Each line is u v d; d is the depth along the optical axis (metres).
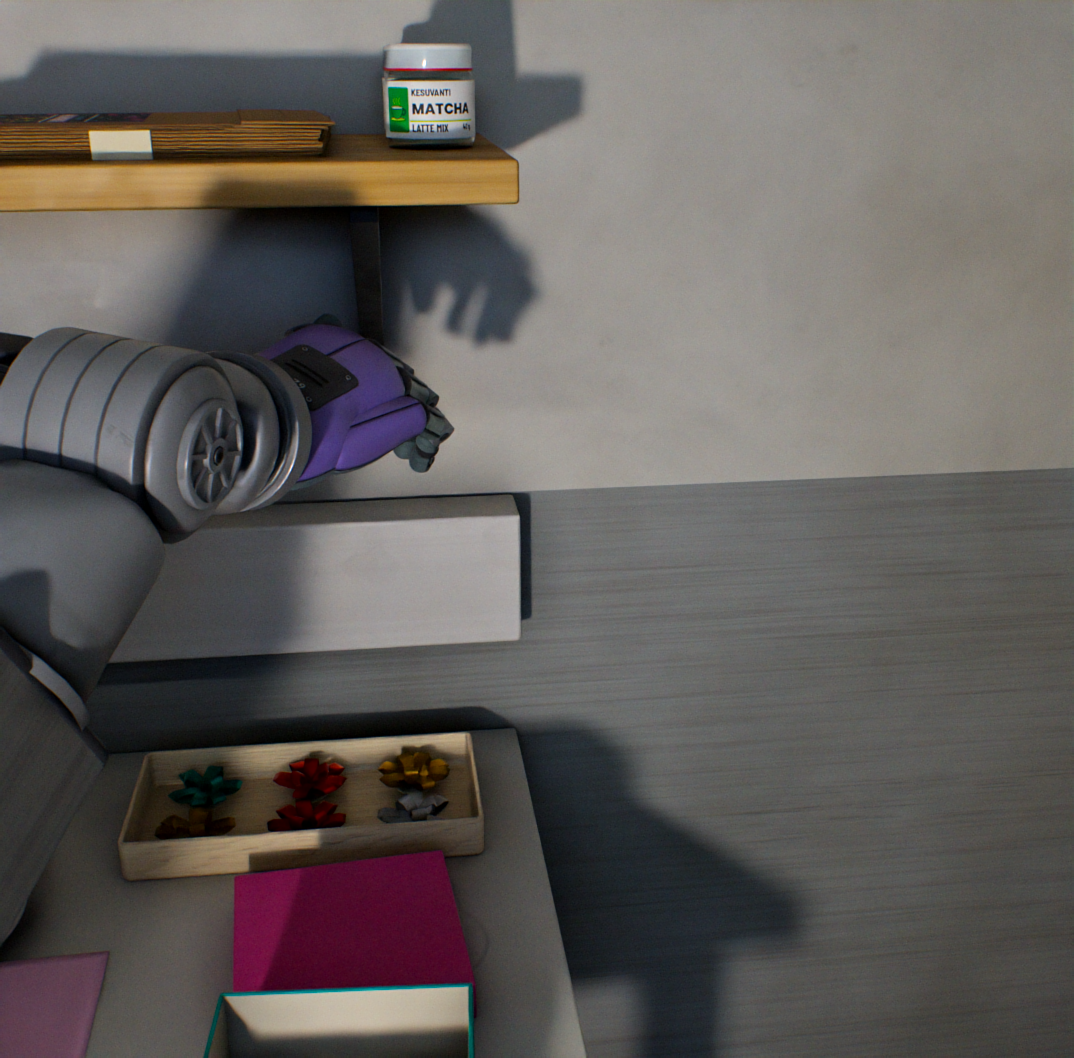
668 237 0.915
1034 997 1.215
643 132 0.886
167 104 0.842
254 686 0.998
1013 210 0.940
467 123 0.716
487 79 0.861
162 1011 0.728
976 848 1.144
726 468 0.983
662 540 0.998
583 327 0.930
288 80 0.846
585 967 1.136
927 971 1.187
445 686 1.019
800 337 0.953
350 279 0.897
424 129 0.705
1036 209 0.941
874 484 1.004
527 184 0.889
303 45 0.839
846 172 0.914
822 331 0.954
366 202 0.645
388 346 0.917
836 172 0.913
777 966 1.163
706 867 1.114
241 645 0.926
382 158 0.655
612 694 1.041
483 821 0.864
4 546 0.376
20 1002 0.735
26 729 0.365
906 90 0.899
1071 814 1.143
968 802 1.124
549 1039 0.707
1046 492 1.026
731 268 0.928
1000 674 1.081
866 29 0.881
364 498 0.955
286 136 0.658
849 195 0.920
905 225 0.933
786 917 1.144
